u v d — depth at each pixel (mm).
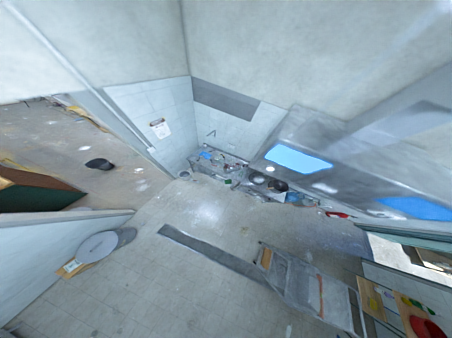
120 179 2172
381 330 1545
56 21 438
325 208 2601
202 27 768
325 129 739
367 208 794
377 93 715
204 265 1645
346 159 555
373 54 598
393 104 612
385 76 645
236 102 1151
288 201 2385
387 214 732
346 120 911
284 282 1363
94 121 2595
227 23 707
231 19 686
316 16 568
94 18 500
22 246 807
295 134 612
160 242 1707
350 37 581
